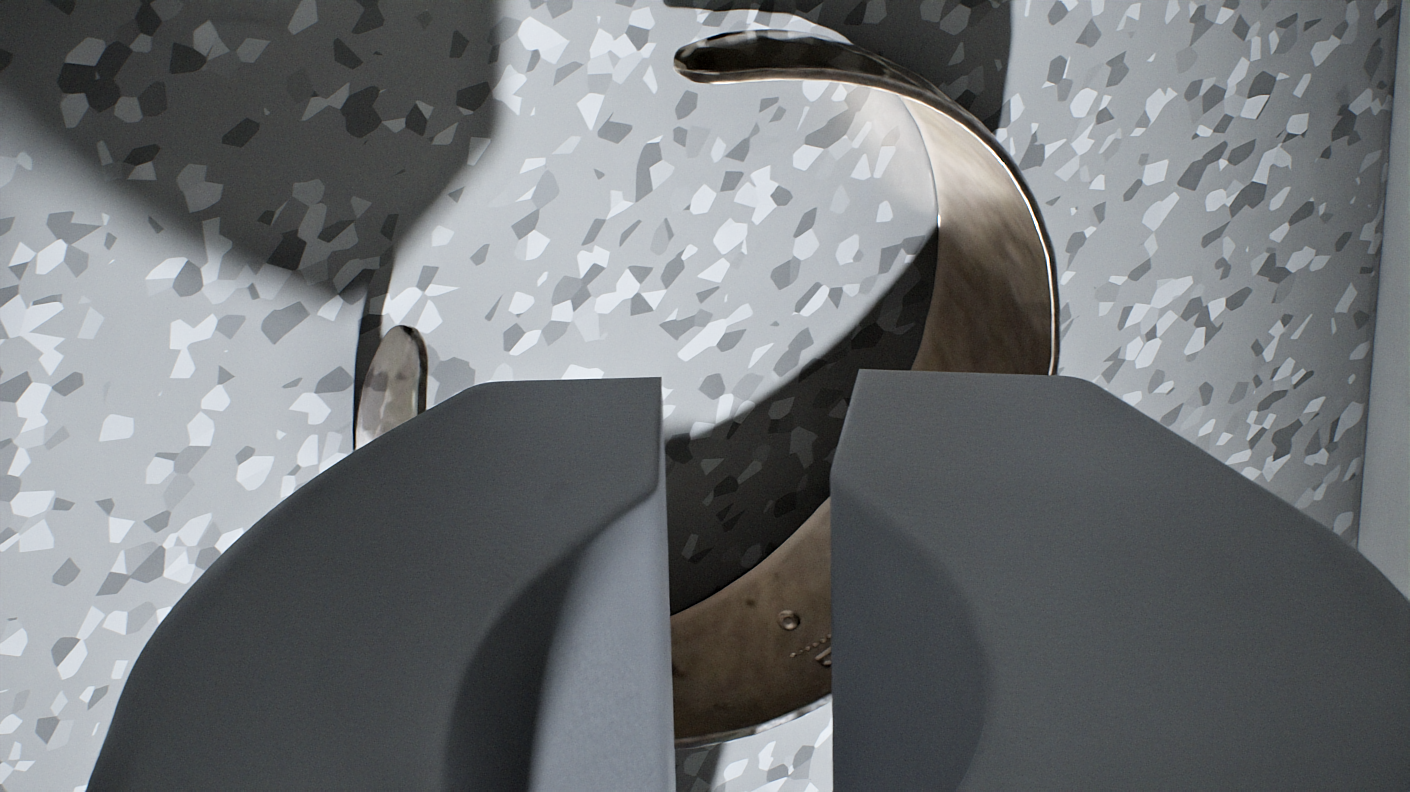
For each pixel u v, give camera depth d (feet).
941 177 0.932
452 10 0.799
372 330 0.837
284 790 0.540
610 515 0.640
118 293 0.782
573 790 0.643
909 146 0.922
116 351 0.791
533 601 0.611
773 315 0.925
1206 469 0.663
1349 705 0.557
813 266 0.924
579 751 0.643
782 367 0.938
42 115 0.743
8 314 0.766
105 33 0.742
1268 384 1.088
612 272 0.878
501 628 0.596
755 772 1.029
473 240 0.842
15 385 0.778
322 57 0.783
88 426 0.798
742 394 0.934
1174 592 0.597
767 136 0.886
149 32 0.749
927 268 0.954
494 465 0.672
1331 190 1.053
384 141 0.807
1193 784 0.536
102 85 0.749
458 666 0.574
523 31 0.816
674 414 0.921
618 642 0.652
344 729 0.556
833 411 0.962
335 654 0.579
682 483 0.938
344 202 0.810
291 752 0.550
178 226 0.783
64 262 0.768
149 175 0.770
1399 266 1.093
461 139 0.822
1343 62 1.022
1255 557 0.613
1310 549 0.617
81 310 0.778
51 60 0.737
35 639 0.823
